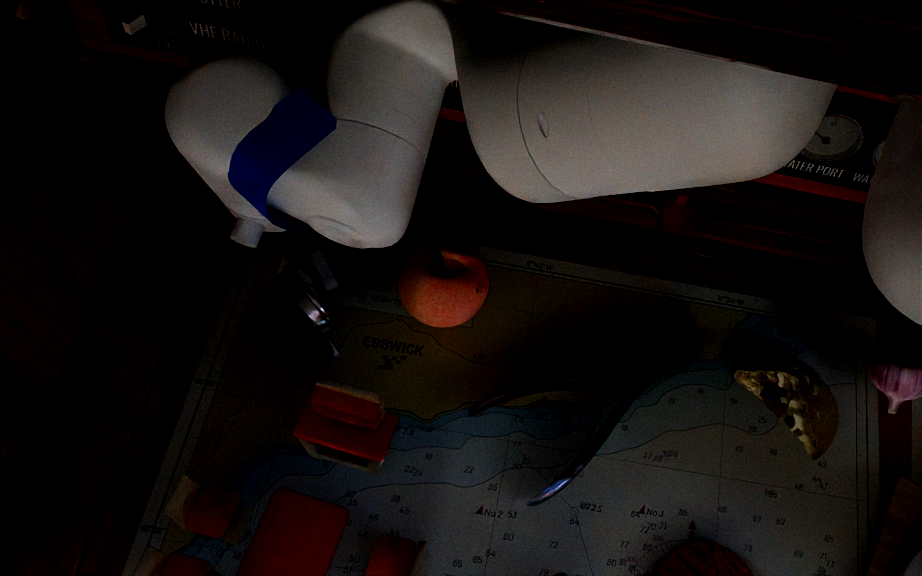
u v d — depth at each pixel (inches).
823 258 35.29
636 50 14.41
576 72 15.20
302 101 20.45
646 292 33.46
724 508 30.13
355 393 26.05
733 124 13.71
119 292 30.55
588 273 33.48
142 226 31.78
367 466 28.29
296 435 26.94
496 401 30.12
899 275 13.31
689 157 14.50
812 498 30.73
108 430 28.43
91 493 27.51
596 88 14.87
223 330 30.46
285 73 26.06
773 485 30.74
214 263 31.53
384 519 28.39
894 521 30.30
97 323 29.95
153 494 27.74
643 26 6.55
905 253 13.09
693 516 29.85
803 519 30.34
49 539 26.76
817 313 34.10
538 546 28.69
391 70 20.78
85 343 29.59
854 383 32.97
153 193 32.43
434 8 19.09
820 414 30.85
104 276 30.59
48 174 26.02
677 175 15.11
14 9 22.69
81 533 26.96
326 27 24.46
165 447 28.44
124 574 26.61
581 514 29.35
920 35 6.43
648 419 31.18
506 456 29.87
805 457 31.37
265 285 31.42
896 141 14.60
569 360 31.77
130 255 31.22
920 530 30.28
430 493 28.96
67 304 28.51
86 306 29.75
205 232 32.02
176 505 25.33
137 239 31.53
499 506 29.09
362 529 28.16
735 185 27.40
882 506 30.96
